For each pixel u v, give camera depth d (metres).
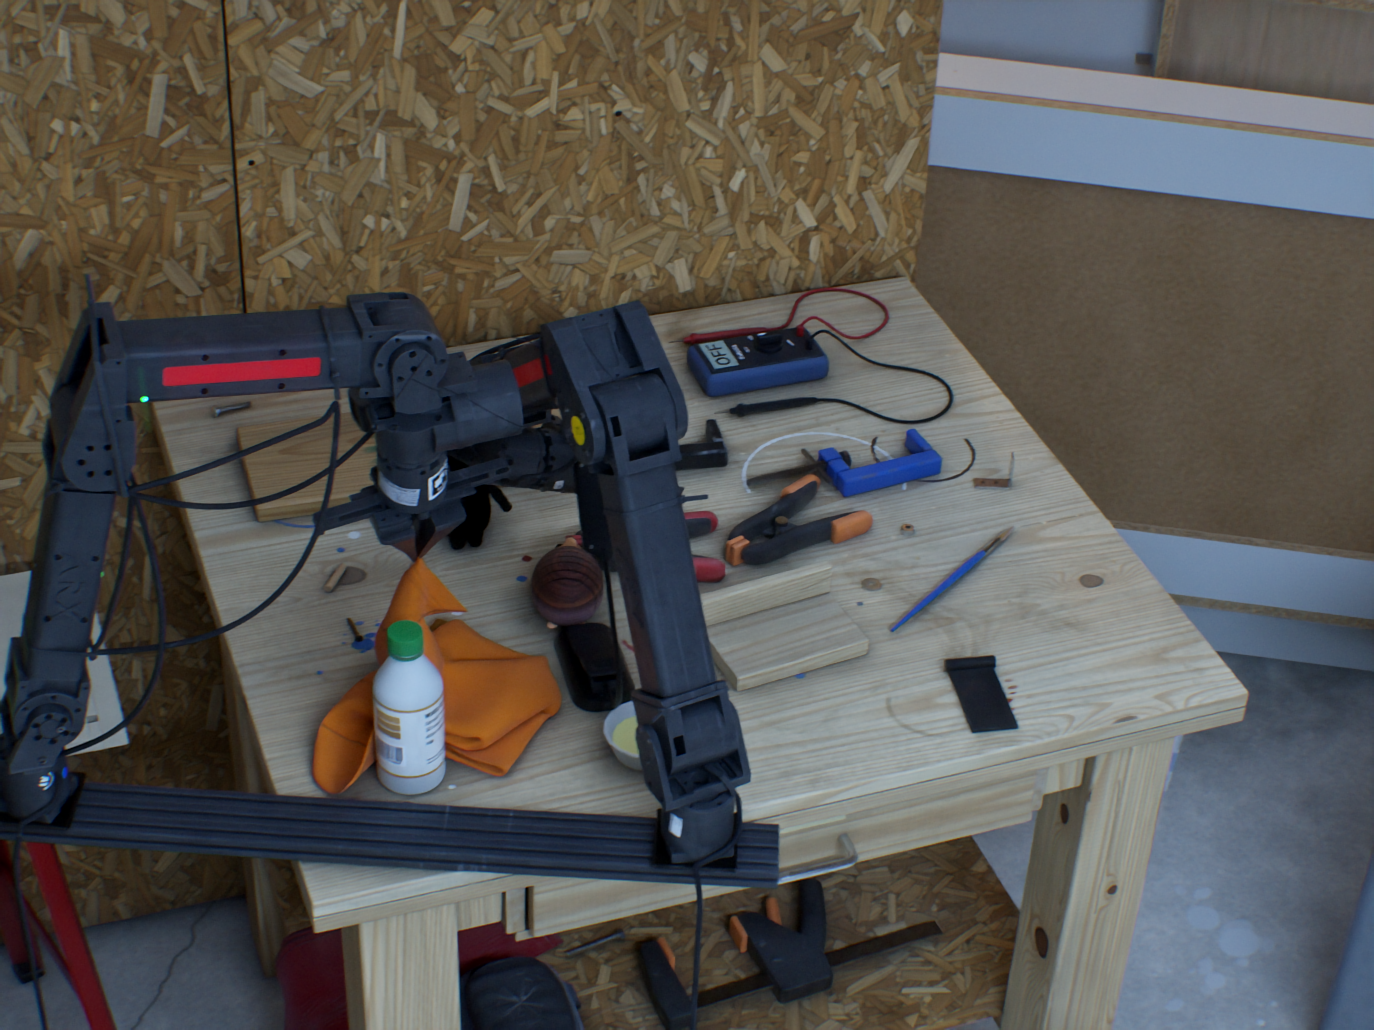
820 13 2.625
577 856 1.999
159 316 2.549
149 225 2.485
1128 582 2.371
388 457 1.931
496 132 2.568
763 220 2.754
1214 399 3.284
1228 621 3.532
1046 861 2.418
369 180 2.547
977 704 2.204
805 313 2.764
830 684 2.226
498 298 2.688
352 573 2.334
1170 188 3.094
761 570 2.364
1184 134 3.047
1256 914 3.117
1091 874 2.368
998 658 2.267
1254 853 3.212
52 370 2.540
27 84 2.349
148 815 2.016
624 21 2.546
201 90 2.420
